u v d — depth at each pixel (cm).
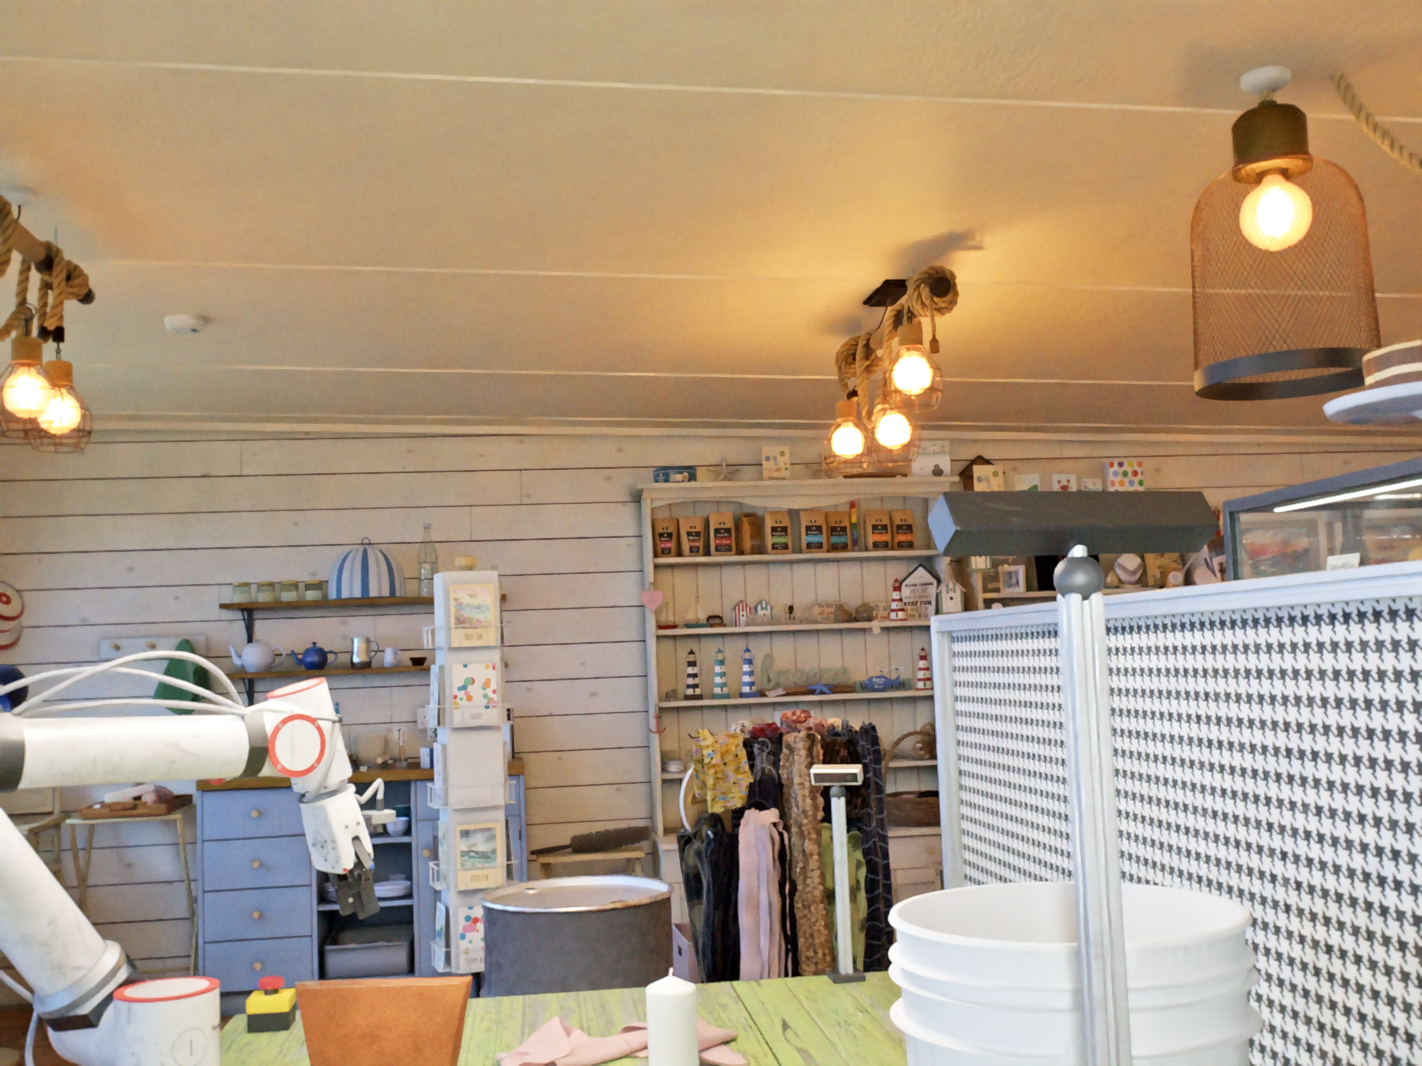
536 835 611.0
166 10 224.4
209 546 603.3
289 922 551.4
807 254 362.7
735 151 288.9
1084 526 80.1
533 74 250.1
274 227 336.0
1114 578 635.6
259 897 550.7
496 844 380.9
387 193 312.6
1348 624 137.0
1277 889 151.7
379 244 350.5
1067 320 436.4
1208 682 165.9
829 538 626.2
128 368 489.7
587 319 429.1
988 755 248.0
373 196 314.5
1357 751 136.1
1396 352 177.9
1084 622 81.0
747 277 383.5
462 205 321.3
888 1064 205.3
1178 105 267.1
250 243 348.6
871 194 316.4
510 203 320.2
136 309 411.9
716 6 224.8
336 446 613.7
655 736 600.6
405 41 236.4
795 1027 227.6
